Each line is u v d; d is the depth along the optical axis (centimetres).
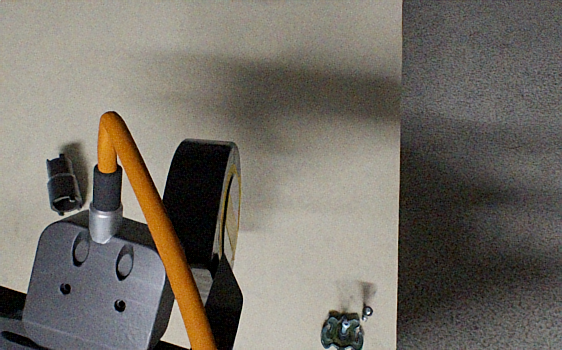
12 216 59.8
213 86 68.1
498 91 164.9
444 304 133.8
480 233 142.7
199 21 73.4
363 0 74.9
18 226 59.2
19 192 61.3
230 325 29.2
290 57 70.2
